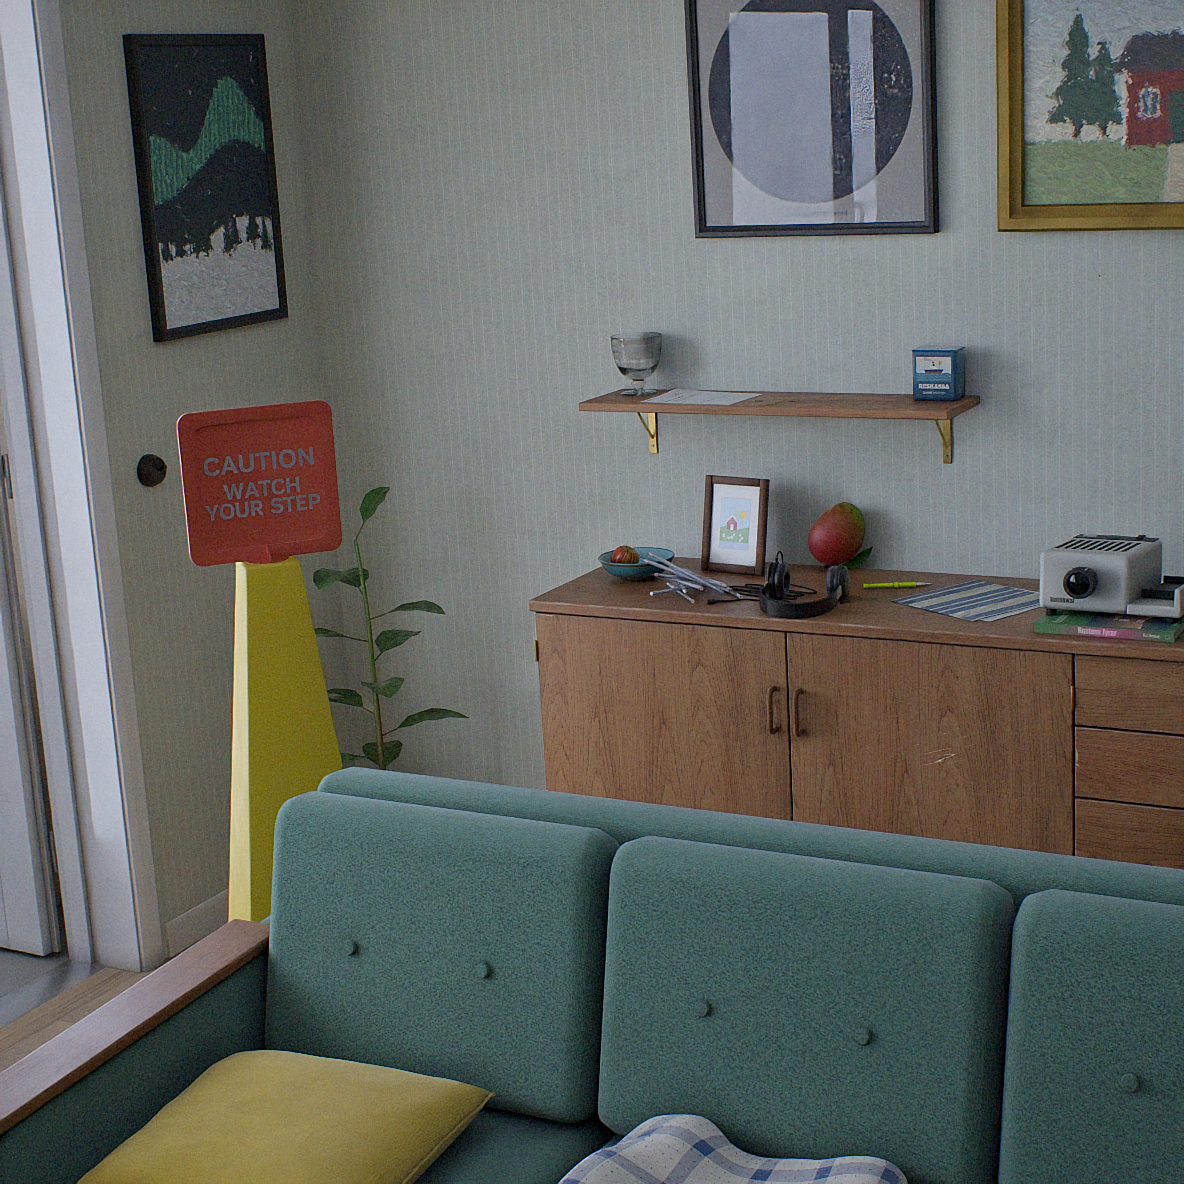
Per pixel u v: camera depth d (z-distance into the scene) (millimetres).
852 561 4303
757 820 2788
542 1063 2757
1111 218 3888
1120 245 3931
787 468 4362
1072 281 3989
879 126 4083
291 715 3459
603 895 2750
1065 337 4020
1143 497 4019
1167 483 3991
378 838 2881
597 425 4554
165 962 4478
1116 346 3978
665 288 4401
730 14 4175
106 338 4217
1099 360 3999
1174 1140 2368
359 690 5032
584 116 4399
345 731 5044
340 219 4749
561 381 4572
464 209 4589
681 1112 2661
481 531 4761
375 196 4690
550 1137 2760
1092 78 3864
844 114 4111
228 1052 2941
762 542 4272
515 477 4684
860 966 2546
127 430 4289
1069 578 3696
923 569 4269
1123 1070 2395
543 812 2892
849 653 3891
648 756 4152
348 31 4626
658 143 4332
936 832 3890
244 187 4550
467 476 4745
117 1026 2766
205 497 3410
